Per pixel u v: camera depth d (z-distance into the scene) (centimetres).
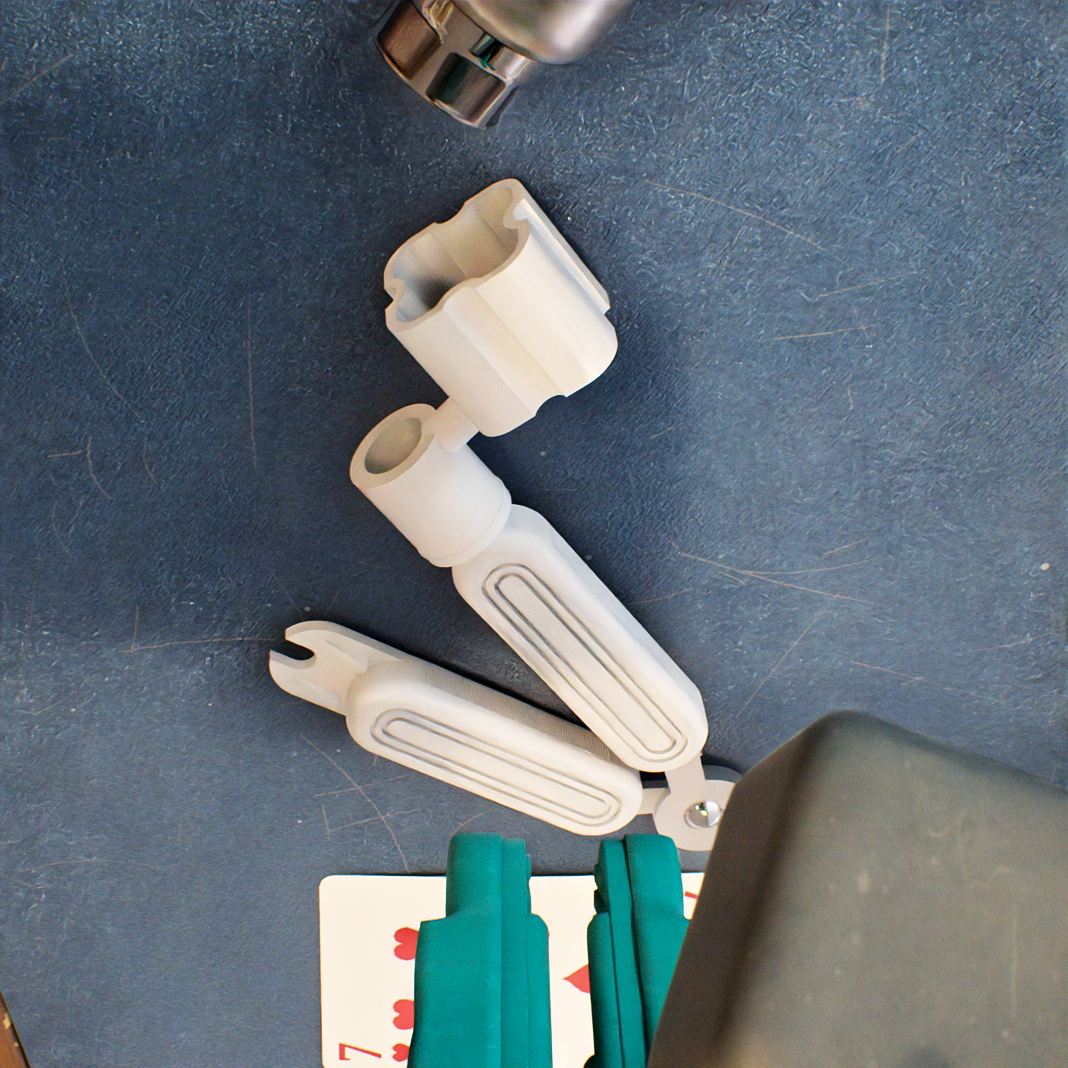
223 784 37.4
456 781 36.0
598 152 29.7
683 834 38.0
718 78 29.1
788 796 11.2
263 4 28.0
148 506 33.3
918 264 31.3
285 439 32.6
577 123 29.4
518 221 28.5
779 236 30.8
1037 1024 10.8
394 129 29.3
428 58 26.0
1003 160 30.2
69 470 32.7
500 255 30.2
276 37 28.3
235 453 32.7
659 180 30.1
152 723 36.3
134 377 31.7
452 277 30.5
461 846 26.8
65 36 28.1
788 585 35.2
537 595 33.4
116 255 30.3
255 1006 41.4
